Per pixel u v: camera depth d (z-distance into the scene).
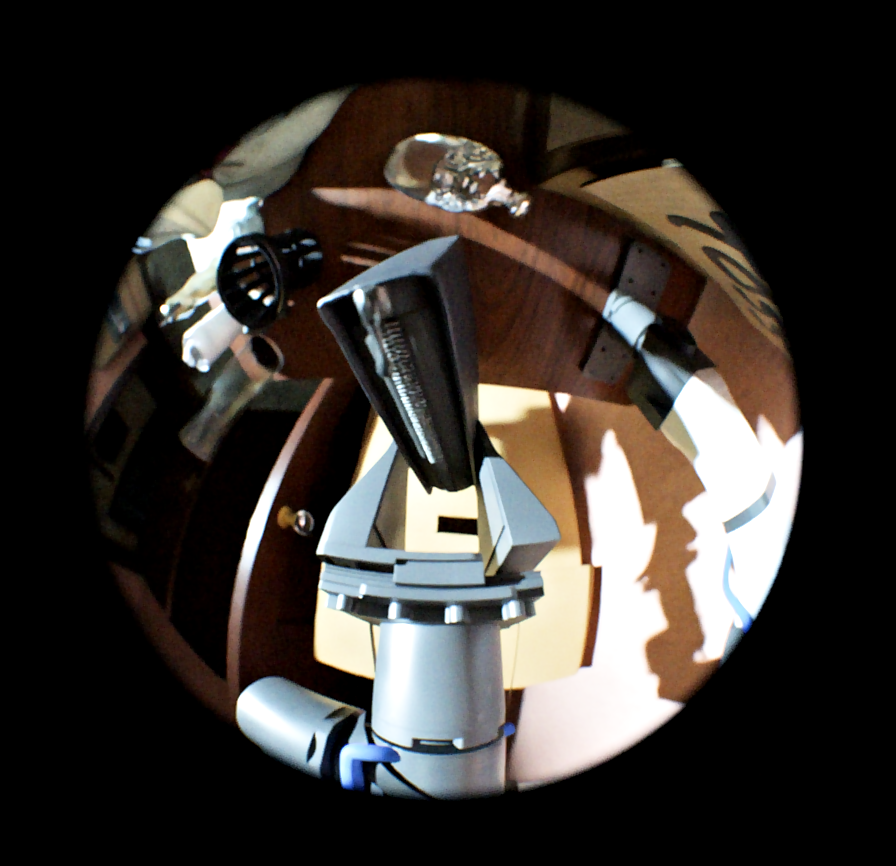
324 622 0.284
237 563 0.847
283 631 0.291
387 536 0.089
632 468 0.326
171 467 1.022
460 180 0.098
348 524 0.074
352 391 0.683
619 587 0.277
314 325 0.254
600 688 0.167
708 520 0.131
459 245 0.107
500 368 0.292
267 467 1.278
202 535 0.888
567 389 0.302
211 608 0.605
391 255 0.183
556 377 0.288
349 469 0.733
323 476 0.564
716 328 0.112
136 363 0.534
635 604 0.217
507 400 0.649
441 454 0.105
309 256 0.173
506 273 0.189
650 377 0.125
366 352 0.066
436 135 0.064
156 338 0.710
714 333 0.118
